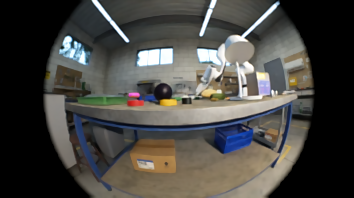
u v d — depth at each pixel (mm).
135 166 460
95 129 662
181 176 441
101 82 2798
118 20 1576
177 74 3078
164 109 190
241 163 433
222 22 1934
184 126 242
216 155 661
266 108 192
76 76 1346
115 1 803
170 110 186
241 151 601
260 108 192
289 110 275
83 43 1343
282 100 198
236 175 326
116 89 2996
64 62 699
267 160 290
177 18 1835
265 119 1643
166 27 2448
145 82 3015
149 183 342
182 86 3029
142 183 328
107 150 666
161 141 718
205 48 3252
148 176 414
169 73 3073
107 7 855
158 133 1794
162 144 659
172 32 2785
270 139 575
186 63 3106
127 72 3041
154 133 1783
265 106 193
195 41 3166
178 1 1336
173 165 486
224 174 383
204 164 561
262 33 1699
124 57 3068
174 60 3100
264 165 263
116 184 231
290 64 802
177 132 1865
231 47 336
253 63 2822
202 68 3111
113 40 2469
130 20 1775
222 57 725
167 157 489
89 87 1980
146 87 3007
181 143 1003
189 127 242
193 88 3035
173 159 491
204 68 3113
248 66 737
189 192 278
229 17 1670
